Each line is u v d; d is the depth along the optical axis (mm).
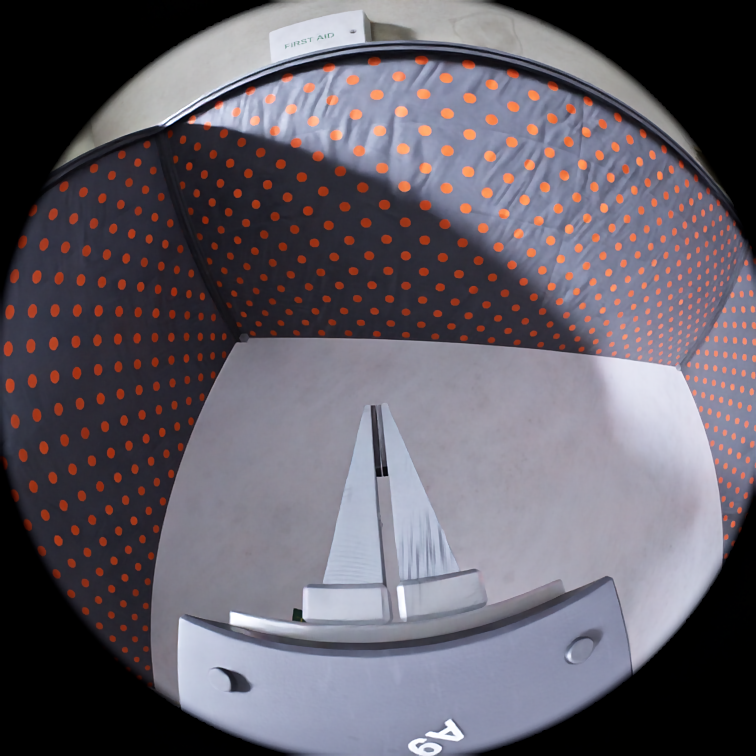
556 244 362
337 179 334
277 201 364
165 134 199
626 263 335
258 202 363
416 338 596
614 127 141
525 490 376
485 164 285
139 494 298
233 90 172
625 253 320
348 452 446
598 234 316
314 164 312
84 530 145
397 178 327
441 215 369
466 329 556
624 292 387
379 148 289
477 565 311
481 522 354
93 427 218
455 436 452
